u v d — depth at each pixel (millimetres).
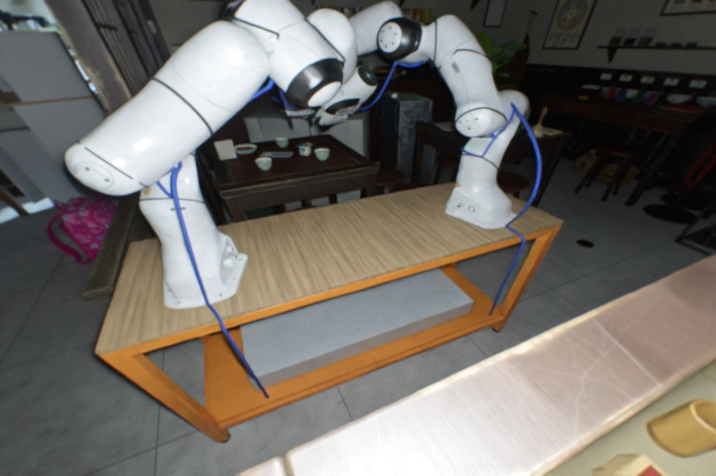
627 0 2409
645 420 349
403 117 2086
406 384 1138
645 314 157
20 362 1231
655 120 2023
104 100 672
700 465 311
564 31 2863
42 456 950
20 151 1840
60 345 1299
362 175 1266
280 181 1115
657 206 2261
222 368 1053
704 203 2296
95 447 970
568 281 1613
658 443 325
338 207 992
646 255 1799
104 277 1052
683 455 312
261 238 839
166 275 615
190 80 413
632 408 117
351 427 112
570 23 2798
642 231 2023
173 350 1273
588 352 138
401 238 833
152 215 570
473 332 1217
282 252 783
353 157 1336
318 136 1635
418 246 800
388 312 1143
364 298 1206
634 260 1760
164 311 615
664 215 2151
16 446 974
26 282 1644
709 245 1855
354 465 102
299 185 1155
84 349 1281
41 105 1693
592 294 1529
